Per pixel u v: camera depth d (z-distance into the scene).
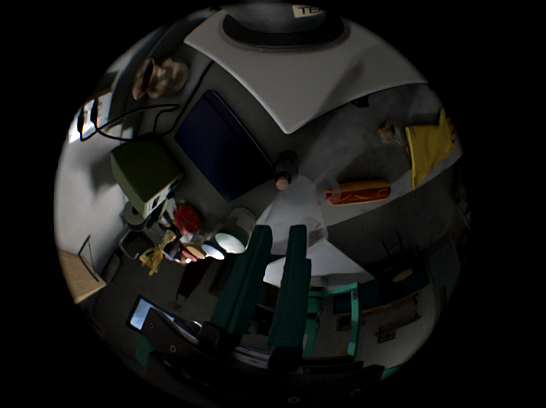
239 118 0.192
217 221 0.405
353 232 1.397
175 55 0.083
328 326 1.724
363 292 1.472
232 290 0.056
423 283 0.602
